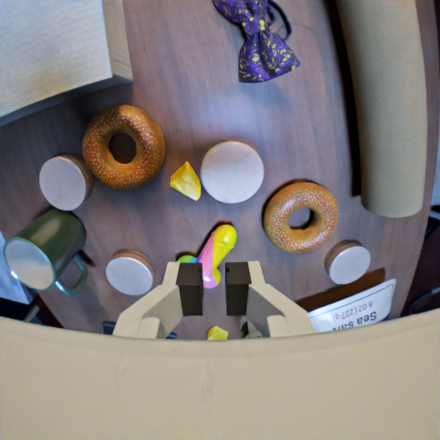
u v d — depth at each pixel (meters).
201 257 0.316
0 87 0.171
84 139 0.239
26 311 1.276
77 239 0.298
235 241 0.306
